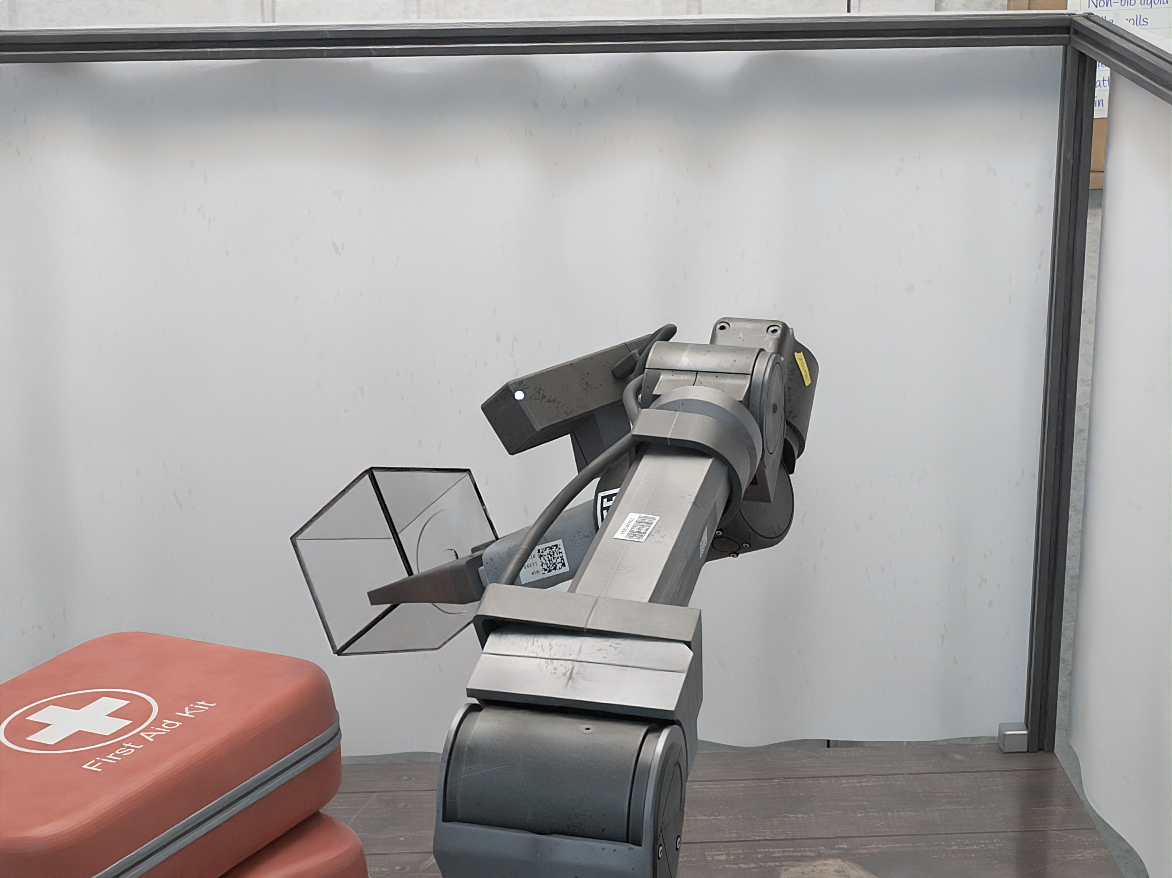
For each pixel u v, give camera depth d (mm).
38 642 1710
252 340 1644
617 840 819
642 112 1609
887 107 1620
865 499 1712
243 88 1587
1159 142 1495
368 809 1672
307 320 1640
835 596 1738
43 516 1676
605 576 913
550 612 885
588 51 1561
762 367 1046
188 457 1671
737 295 1658
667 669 858
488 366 1661
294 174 1606
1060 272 1631
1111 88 1604
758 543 1112
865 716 1767
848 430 1695
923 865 1587
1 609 1699
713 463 993
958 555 1728
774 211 1635
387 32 1549
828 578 1734
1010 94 1620
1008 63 1613
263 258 1625
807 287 1658
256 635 1716
